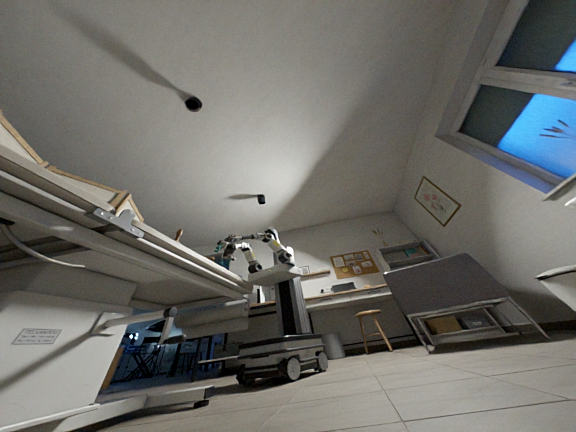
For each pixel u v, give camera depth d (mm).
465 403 408
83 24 1319
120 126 1888
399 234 3382
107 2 1255
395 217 3672
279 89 1798
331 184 2961
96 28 1342
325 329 2527
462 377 608
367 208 3636
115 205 1542
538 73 1240
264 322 2722
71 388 557
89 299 681
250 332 2660
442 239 2578
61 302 595
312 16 1428
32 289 560
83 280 682
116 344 697
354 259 3174
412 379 680
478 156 1734
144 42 1428
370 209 3678
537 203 1379
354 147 2447
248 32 1455
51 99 1641
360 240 3435
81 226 566
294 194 3043
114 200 1539
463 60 1551
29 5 1225
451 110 1886
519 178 1458
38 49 1389
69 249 670
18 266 628
